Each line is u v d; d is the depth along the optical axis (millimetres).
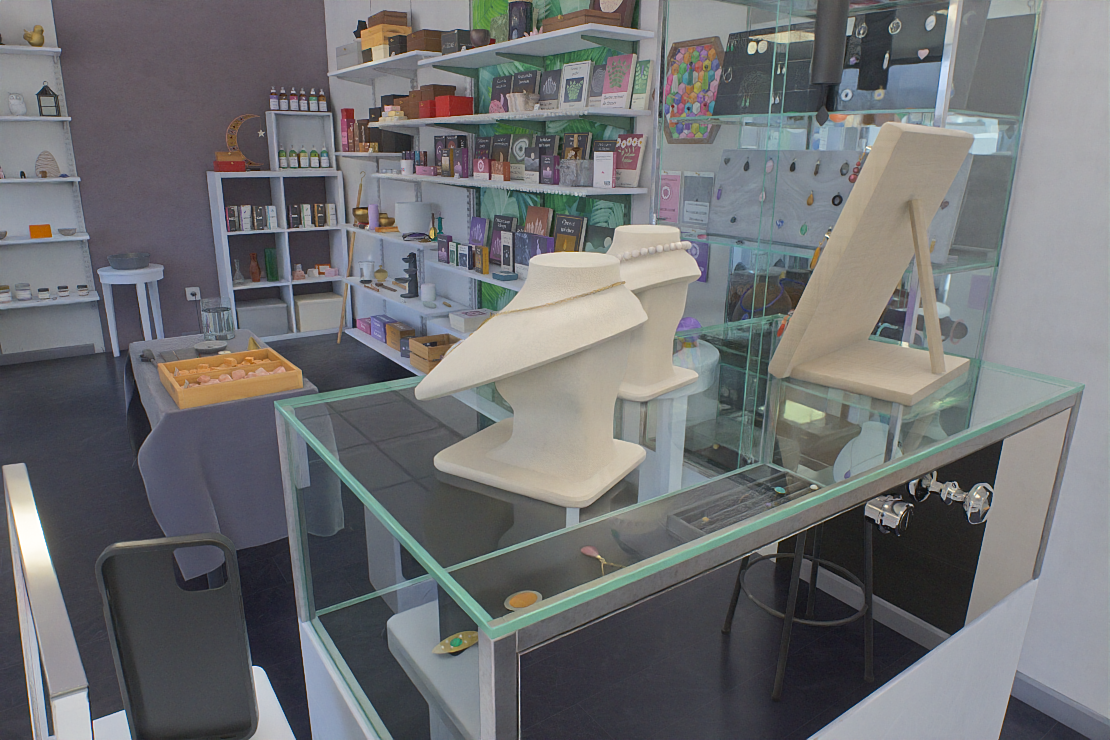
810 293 664
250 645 1976
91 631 2014
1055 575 1700
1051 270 1611
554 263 434
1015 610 750
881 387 650
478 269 3280
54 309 4583
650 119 2590
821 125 1523
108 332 4794
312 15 5043
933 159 665
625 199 2738
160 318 4855
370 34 3917
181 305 5015
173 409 1789
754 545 439
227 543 474
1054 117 1557
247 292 5250
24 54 4179
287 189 5236
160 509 1794
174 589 479
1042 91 1567
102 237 4642
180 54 4643
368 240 5048
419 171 3766
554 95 2973
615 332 432
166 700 500
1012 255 1674
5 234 4203
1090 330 1565
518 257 3122
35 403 3818
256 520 1948
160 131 4686
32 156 4324
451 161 3467
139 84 4553
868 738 609
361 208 4689
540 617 347
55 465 3072
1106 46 1456
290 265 5381
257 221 4932
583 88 2816
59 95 4327
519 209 3392
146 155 4673
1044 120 1574
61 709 207
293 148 5052
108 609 463
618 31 2402
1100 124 1488
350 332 4790
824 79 1472
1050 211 1593
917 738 677
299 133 5170
